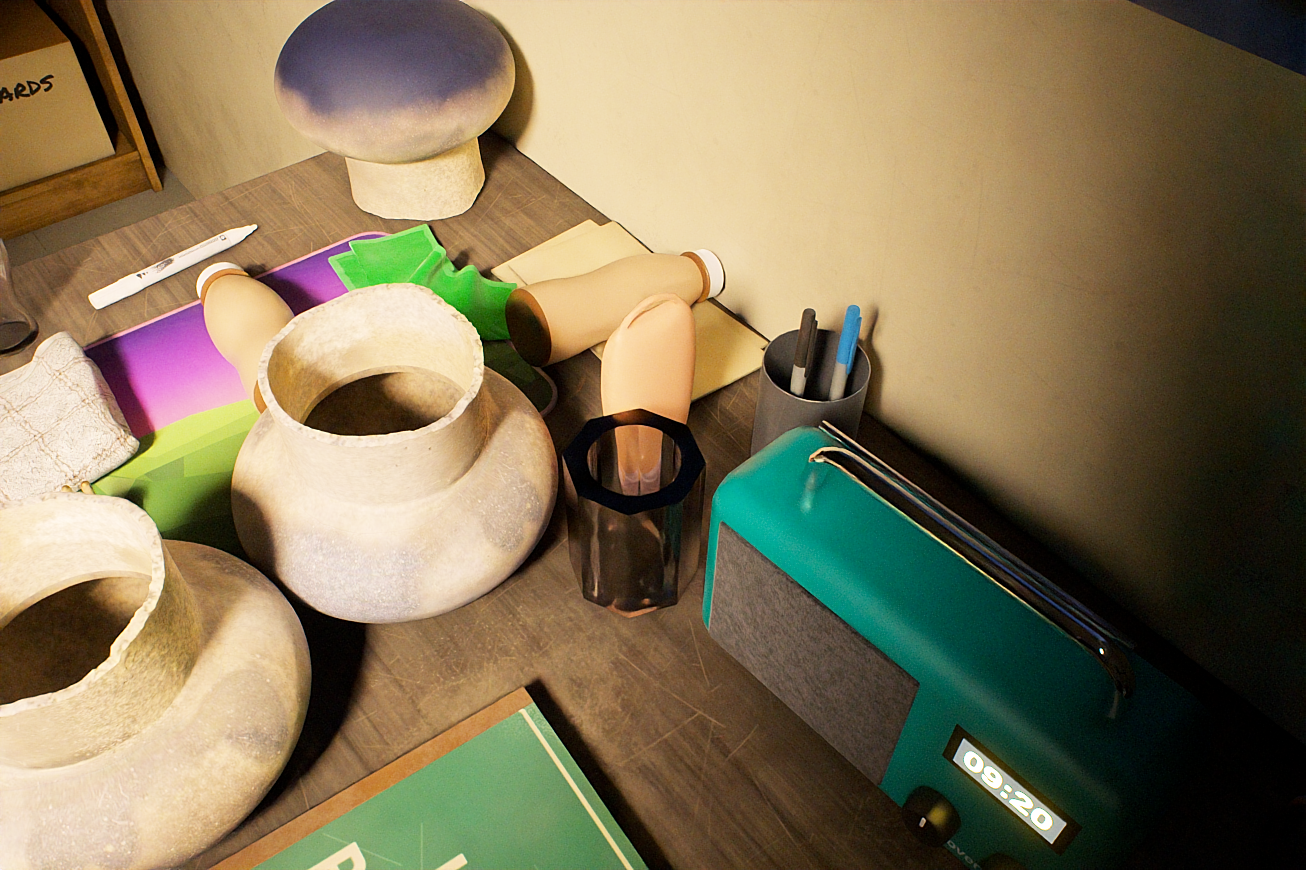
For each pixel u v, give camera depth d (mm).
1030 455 699
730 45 736
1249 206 508
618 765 608
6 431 720
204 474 740
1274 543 586
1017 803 484
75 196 2144
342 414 729
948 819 524
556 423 789
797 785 603
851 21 643
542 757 586
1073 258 600
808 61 686
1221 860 582
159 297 870
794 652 566
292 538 602
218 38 1603
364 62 825
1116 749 456
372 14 858
